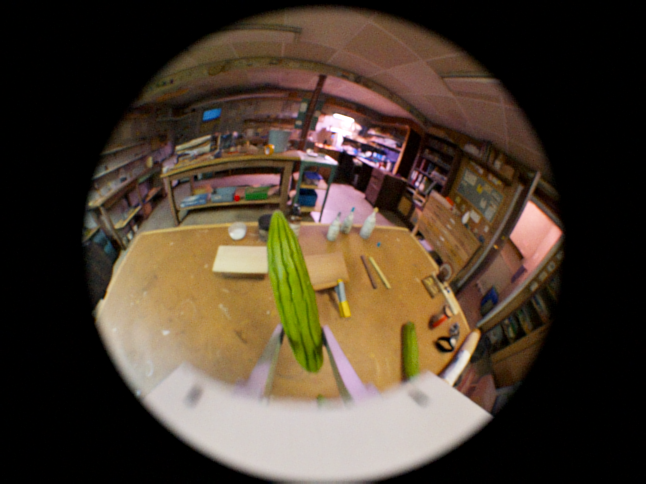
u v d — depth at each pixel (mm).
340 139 2914
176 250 293
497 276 1306
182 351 123
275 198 1736
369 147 3294
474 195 1256
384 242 570
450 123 1017
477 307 1354
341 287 315
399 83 758
